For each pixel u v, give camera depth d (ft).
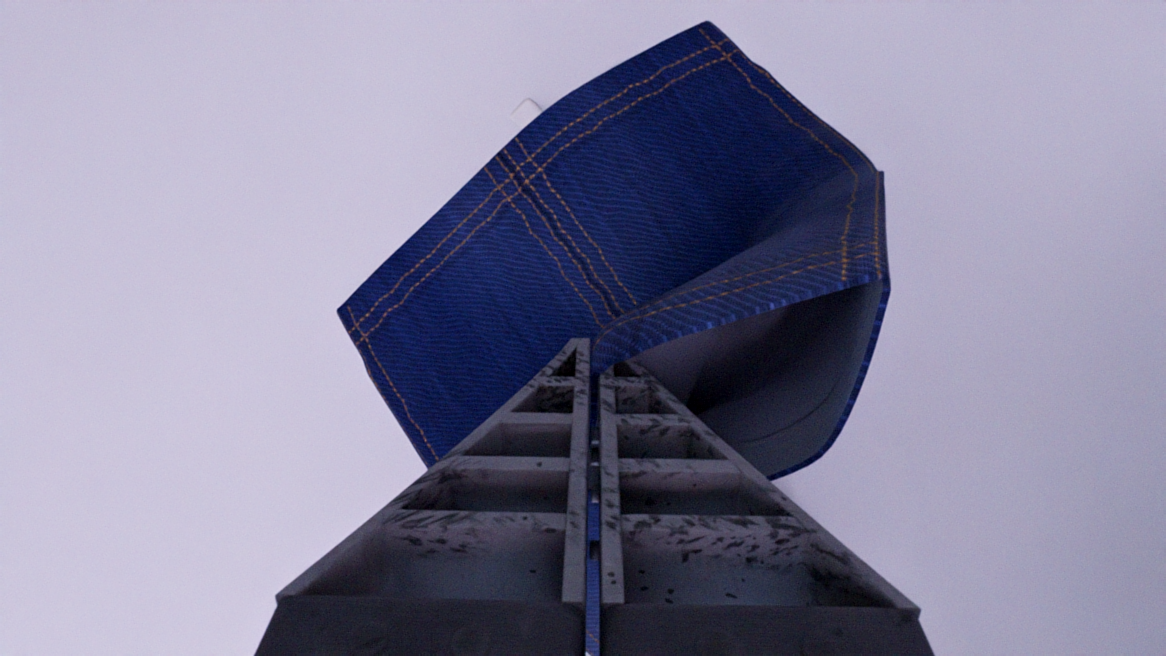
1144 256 0.795
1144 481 0.817
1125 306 0.802
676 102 0.802
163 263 0.889
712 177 0.795
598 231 0.800
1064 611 0.838
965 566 0.843
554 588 0.324
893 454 0.838
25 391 0.920
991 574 0.841
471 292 0.850
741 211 0.778
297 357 0.886
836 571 0.289
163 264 0.889
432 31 0.836
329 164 0.861
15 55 0.880
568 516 0.309
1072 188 0.795
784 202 0.740
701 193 0.793
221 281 0.885
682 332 0.415
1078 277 0.803
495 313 0.850
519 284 0.841
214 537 0.917
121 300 0.898
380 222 0.862
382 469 0.890
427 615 0.260
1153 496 0.818
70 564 0.937
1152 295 0.798
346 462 0.893
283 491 0.903
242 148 0.867
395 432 0.884
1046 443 0.822
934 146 0.803
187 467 0.911
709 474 0.340
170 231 0.884
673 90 0.802
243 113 0.863
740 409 0.582
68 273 0.900
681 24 0.813
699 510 0.353
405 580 0.325
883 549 0.849
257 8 0.851
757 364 0.728
